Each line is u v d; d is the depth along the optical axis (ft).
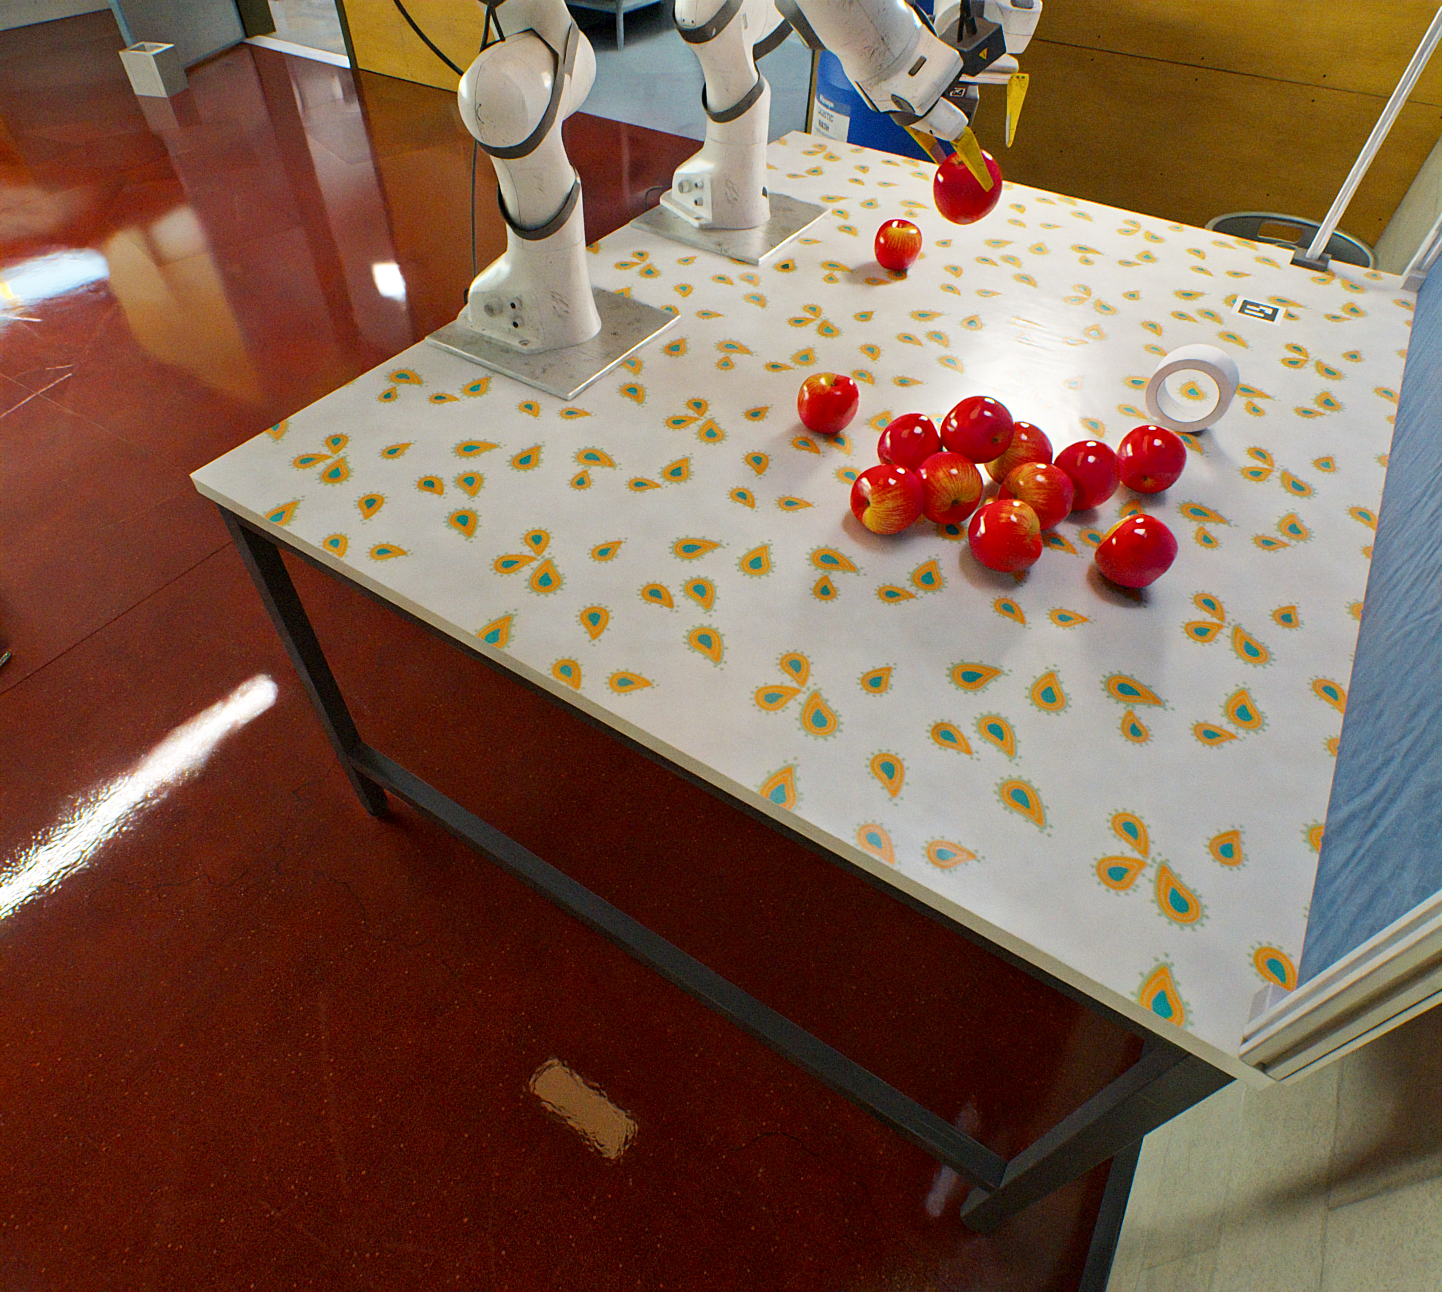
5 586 6.919
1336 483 3.751
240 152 13.362
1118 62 10.112
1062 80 10.515
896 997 4.866
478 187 12.576
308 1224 4.092
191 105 14.793
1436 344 4.028
